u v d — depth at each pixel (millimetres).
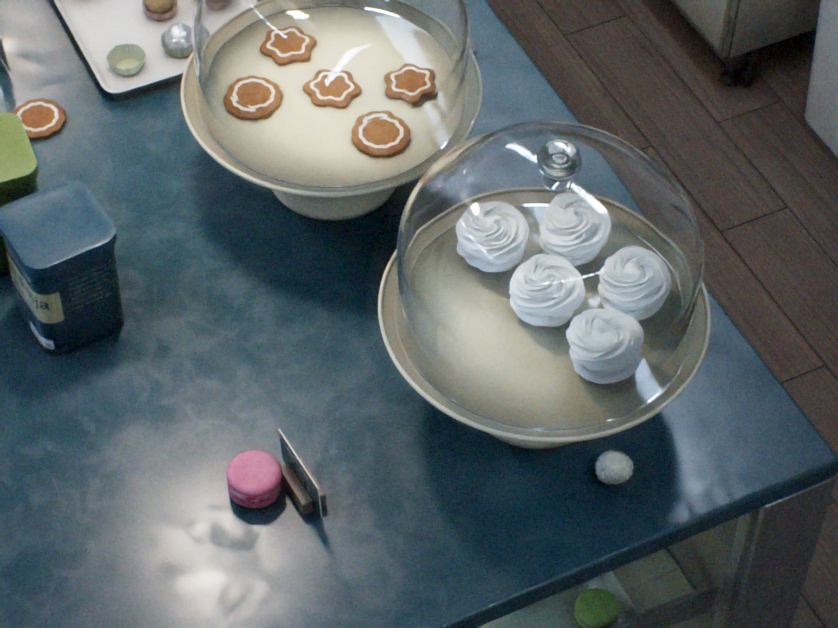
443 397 1591
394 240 1849
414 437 1699
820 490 1714
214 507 1647
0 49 1980
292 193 1730
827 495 1727
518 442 1689
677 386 1598
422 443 1695
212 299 1797
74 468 1670
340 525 1637
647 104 3867
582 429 1572
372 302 1798
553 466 1681
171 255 1831
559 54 3957
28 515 1638
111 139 1929
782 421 1718
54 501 1647
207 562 1611
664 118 3842
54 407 1712
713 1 3756
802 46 3987
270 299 1798
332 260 1831
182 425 1702
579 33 3999
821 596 3132
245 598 1589
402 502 1654
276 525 1636
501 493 1662
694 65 3943
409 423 1708
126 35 2025
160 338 1765
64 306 1708
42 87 1975
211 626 1572
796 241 3635
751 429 1712
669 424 1713
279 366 1747
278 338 1768
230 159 1762
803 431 1711
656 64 3943
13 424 1699
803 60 3959
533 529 1639
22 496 1650
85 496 1651
